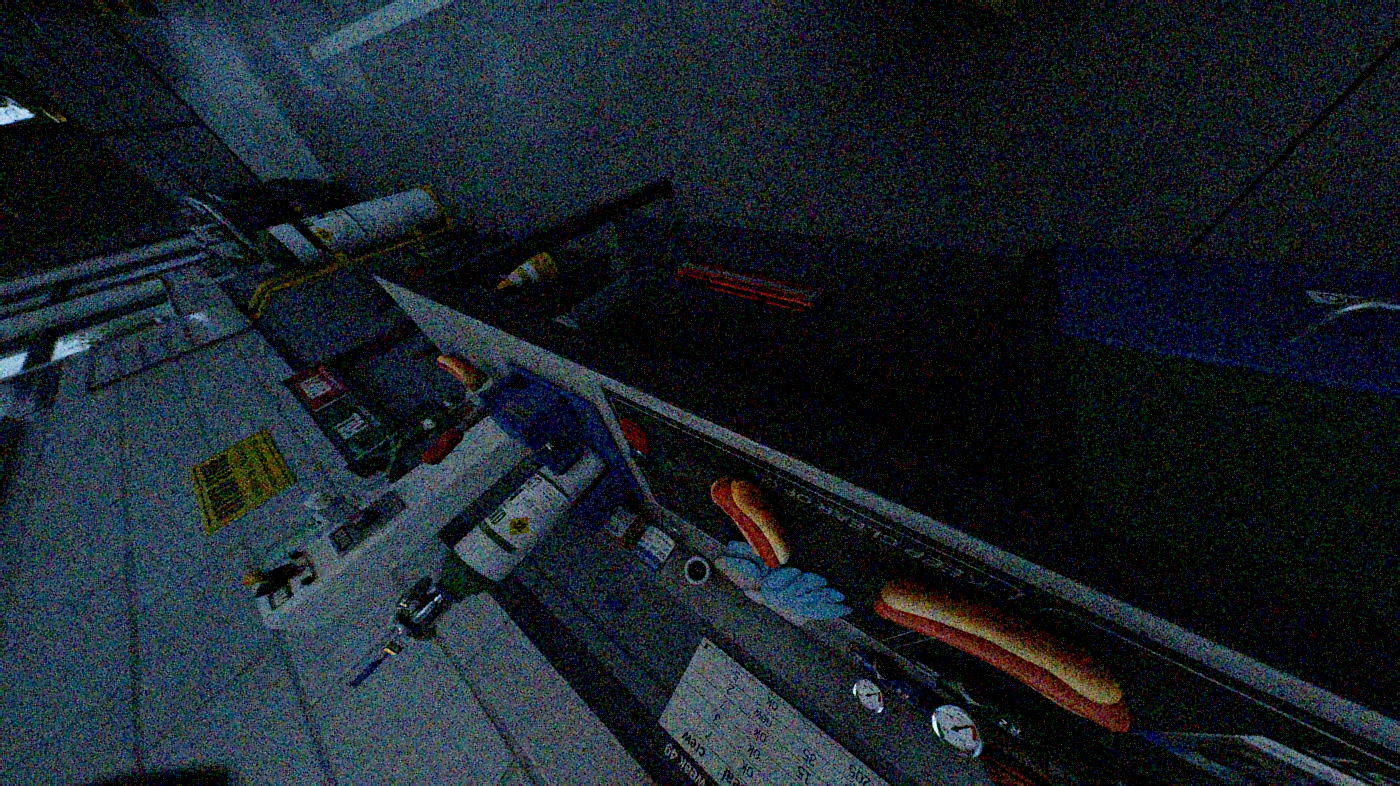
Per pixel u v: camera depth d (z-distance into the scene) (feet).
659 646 2.111
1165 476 0.713
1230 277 1.197
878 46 2.053
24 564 3.039
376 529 1.896
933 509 0.638
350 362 4.897
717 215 3.441
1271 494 0.666
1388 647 0.445
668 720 1.849
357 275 7.834
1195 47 1.523
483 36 3.549
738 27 2.356
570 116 3.619
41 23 10.402
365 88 5.417
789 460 0.774
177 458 3.864
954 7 1.807
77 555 3.049
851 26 2.059
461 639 2.254
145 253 12.619
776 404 1.047
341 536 1.875
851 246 2.160
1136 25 1.564
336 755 1.903
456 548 1.339
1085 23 1.631
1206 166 1.710
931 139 2.198
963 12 1.802
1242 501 0.662
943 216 2.432
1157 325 1.055
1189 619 0.486
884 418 2.982
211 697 2.170
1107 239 2.065
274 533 3.001
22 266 12.428
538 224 5.298
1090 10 1.602
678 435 1.034
